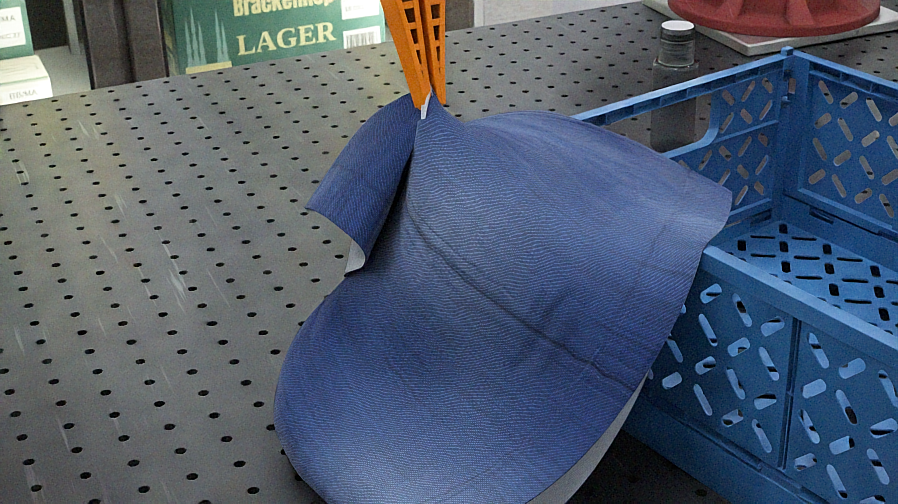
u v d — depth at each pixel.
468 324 0.637
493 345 0.636
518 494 0.618
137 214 0.982
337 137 1.103
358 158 0.659
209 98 1.192
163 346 0.814
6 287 0.886
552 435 0.628
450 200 0.626
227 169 1.051
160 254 0.923
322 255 0.916
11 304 0.865
